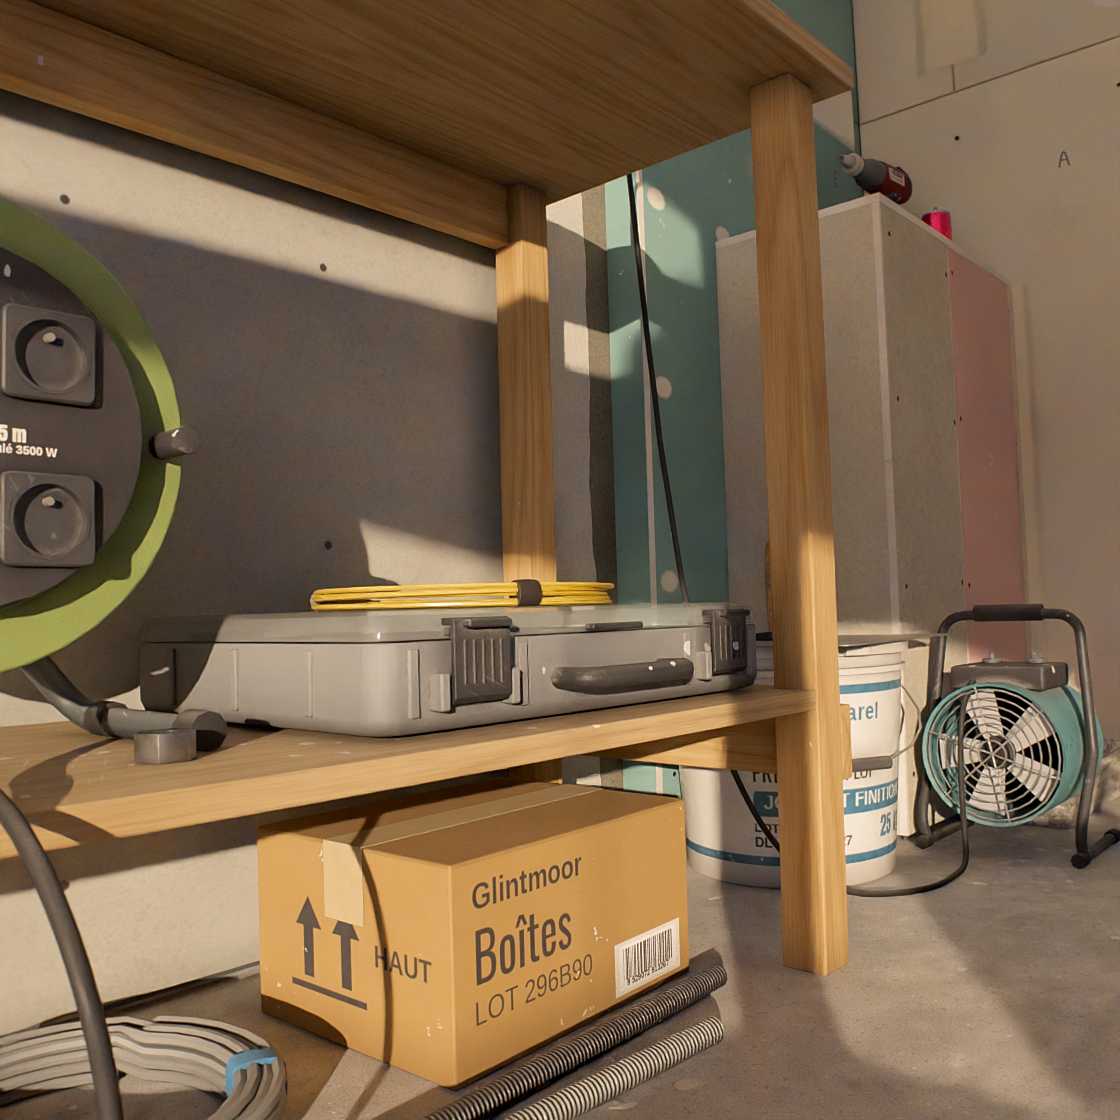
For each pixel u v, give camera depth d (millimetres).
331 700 639
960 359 1637
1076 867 1231
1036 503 1819
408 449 1129
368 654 617
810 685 924
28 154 837
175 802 467
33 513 540
